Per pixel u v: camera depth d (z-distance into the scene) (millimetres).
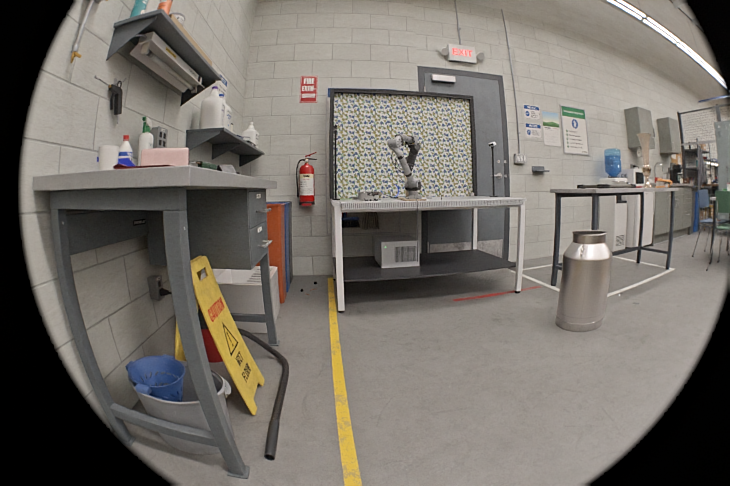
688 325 1125
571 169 3769
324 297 2576
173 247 599
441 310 2238
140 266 1143
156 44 924
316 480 653
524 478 580
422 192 3291
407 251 2675
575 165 3782
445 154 3330
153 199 590
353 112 3172
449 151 3337
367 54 3351
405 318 2116
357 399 1162
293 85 3234
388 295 2638
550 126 3708
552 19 3848
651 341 1160
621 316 1607
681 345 969
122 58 913
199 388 601
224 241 1210
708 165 4653
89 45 661
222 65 2314
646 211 3385
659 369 879
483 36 3568
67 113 620
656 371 877
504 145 3601
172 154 952
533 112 3667
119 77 922
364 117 3190
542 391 1065
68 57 558
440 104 3320
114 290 896
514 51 3636
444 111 3327
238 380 993
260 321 1641
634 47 4199
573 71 3797
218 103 1792
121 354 828
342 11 3303
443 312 2195
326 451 809
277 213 2348
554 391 1040
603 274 1528
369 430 945
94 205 559
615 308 1763
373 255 3375
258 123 3183
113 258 925
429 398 1154
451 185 3342
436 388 1230
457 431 906
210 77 1585
